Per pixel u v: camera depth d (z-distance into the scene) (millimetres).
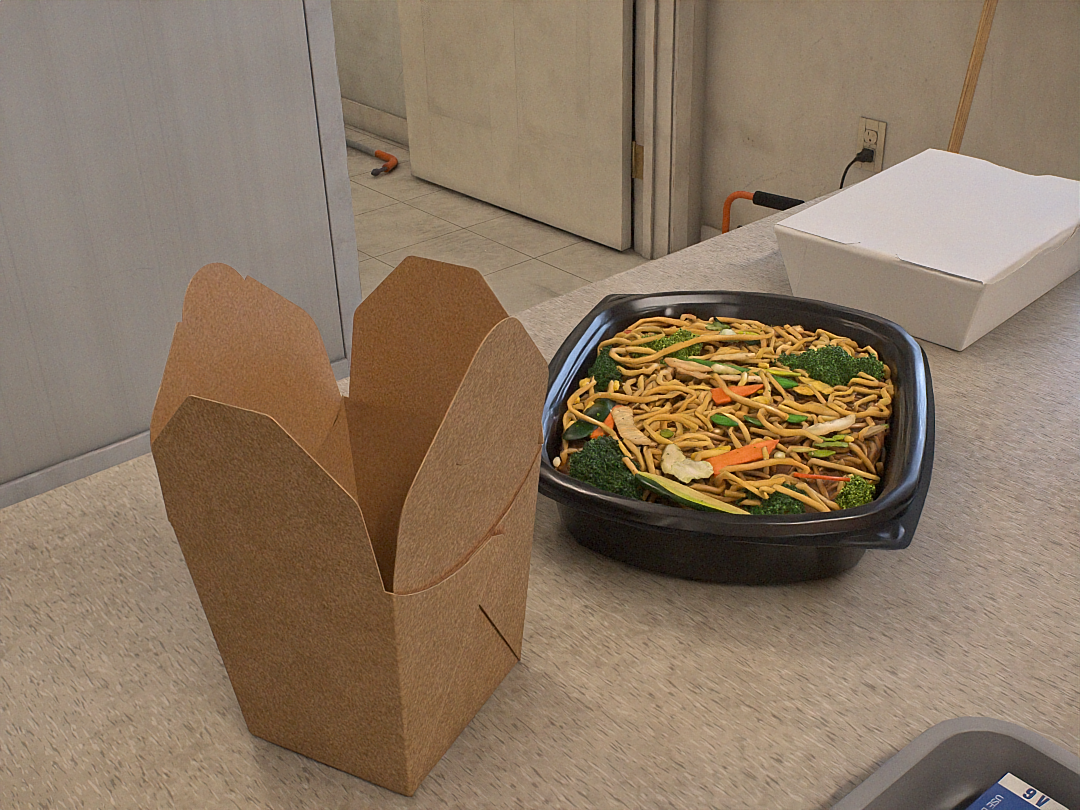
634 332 669
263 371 452
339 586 390
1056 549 557
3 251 2051
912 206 797
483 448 403
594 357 656
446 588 411
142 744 465
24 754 462
